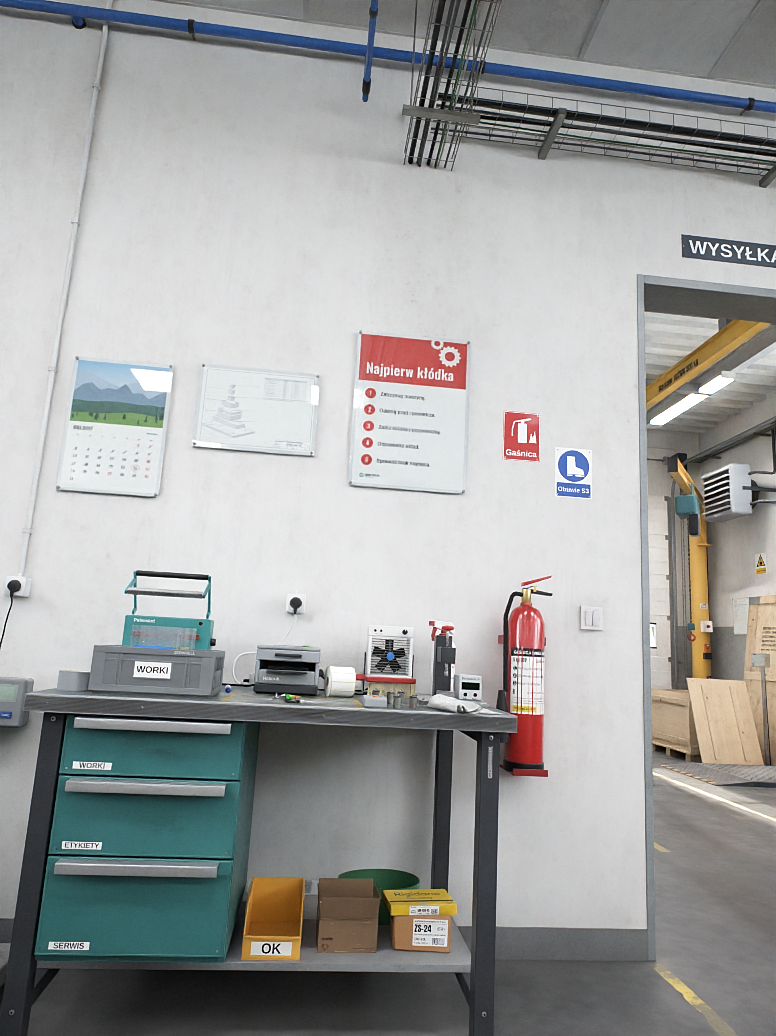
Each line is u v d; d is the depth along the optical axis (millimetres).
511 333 2701
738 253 2880
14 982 1532
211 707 1643
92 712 1613
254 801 2287
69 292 2538
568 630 2508
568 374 2696
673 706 7459
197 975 2054
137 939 1569
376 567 2475
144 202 2635
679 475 7080
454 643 2455
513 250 2770
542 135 2792
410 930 1853
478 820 1709
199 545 2421
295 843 2277
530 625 2336
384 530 2503
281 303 2620
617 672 2500
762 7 2689
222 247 2636
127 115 2694
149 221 2623
